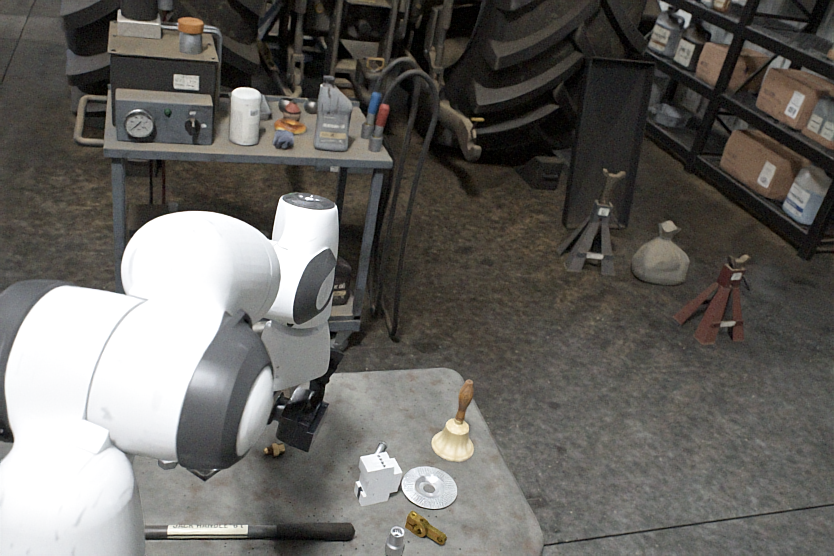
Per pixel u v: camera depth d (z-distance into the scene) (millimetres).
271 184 4244
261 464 1380
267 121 2727
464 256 3927
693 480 2788
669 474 2793
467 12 5340
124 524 529
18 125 4320
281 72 5932
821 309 4120
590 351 3386
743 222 4975
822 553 2590
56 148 4159
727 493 2761
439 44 4233
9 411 541
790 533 2644
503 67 4130
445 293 3588
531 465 2707
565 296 3760
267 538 1247
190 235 609
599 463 2777
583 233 3985
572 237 4074
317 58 6381
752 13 5012
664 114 5940
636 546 2473
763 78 5473
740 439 3040
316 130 2558
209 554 1202
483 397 2983
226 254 621
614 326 3601
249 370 553
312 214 975
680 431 3017
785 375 3498
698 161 5485
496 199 4602
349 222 4023
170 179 4084
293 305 927
